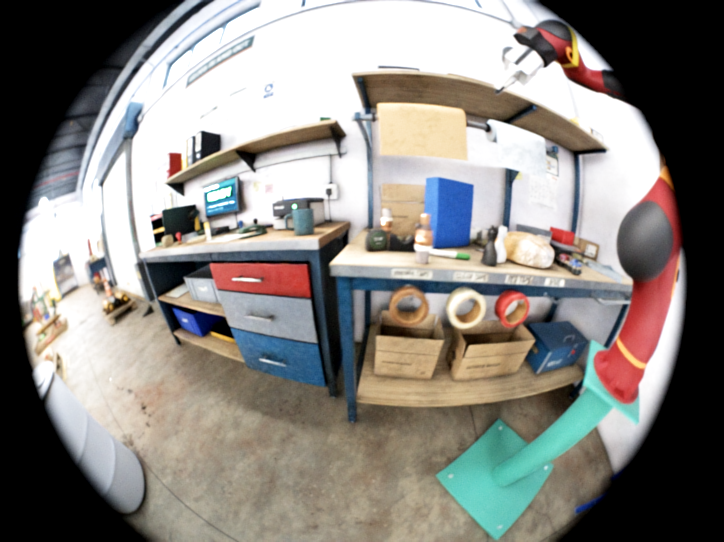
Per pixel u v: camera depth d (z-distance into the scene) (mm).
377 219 1095
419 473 553
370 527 332
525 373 741
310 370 900
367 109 794
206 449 567
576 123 296
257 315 818
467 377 806
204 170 1082
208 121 952
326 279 844
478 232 872
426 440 711
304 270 679
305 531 301
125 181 1208
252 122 945
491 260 444
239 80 790
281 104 876
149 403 669
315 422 848
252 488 452
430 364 816
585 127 289
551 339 689
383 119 487
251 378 1099
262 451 650
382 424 831
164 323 1564
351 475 577
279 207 843
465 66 567
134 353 1028
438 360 971
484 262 463
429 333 973
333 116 883
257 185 1128
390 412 897
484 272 423
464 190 580
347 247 655
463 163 864
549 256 402
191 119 944
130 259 1798
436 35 482
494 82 564
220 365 1167
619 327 337
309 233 687
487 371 777
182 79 727
